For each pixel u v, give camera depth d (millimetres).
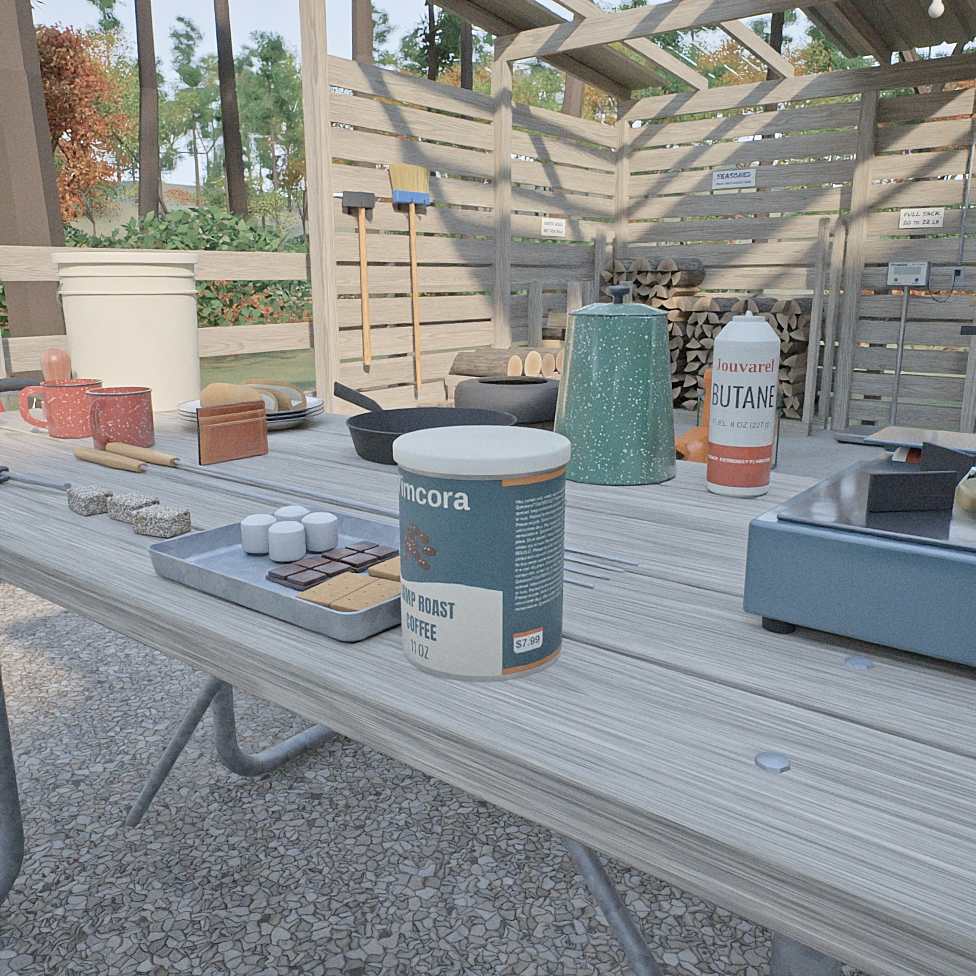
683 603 645
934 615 517
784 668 538
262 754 1755
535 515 507
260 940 1333
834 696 502
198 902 1415
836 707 490
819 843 372
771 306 5679
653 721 474
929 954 331
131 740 1910
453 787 1732
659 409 1003
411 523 520
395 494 970
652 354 978
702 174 6063
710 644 573
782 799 403
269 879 1468
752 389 923
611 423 996
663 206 6282
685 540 799
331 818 1634
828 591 554
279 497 958
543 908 1400
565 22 5129
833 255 5491
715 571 715
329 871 1488
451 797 1699
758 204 5865
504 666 520
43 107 5913
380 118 4537
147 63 15520
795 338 5411
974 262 5298
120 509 857
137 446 1218
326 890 1442
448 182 5009
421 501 509
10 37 5634
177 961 1293
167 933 1348
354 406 4685
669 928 1357
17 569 780
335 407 4489
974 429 4835
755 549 579
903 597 526
